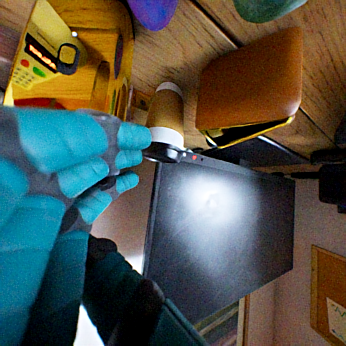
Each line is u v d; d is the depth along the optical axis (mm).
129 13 69
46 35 54
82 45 57
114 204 317
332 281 518
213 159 249
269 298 671
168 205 197
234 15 67
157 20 55
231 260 267
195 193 224
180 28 76
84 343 279
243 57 74
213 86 82
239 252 281
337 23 65
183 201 211
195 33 77
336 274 511
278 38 65
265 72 66
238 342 517
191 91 127
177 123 109
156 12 52
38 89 52
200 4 65
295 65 60
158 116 105
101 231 302
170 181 200
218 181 254
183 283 207
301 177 489
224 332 478
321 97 114
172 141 104
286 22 67
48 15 54
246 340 525
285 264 390
